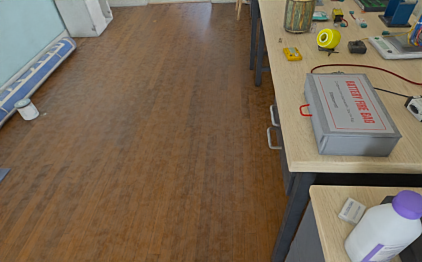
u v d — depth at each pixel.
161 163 1.600
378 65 0.856
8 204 1.447
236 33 2.877
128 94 2.148
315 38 1.019
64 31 2.944
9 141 1.816
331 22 1.118
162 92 2.142
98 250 1.237
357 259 0.451
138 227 1.309
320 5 1.265
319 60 0.899
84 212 1.386
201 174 1.524
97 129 1.857
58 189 1.502
